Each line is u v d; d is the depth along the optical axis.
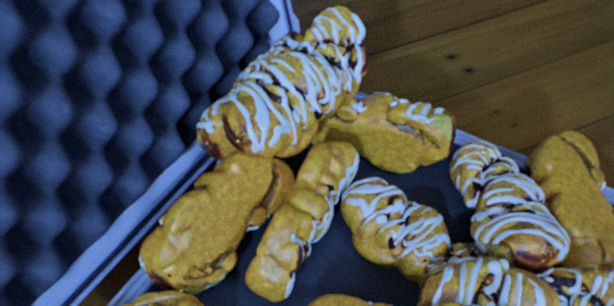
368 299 0.414
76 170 0.380
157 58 0.424
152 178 0.444
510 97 0.739
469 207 0.435
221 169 0.405
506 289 0.349
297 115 0.386
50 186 0.367
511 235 0.366
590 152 0.451
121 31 0.383
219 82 0.480
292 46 0.450
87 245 0.406
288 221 0.368
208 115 0.408
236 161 0.397
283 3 0.499
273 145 0.378
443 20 0.829
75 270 0.395
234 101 0.375
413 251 0.398
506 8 0.849
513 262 0.369
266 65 0.427
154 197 0.431
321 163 0.395
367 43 0.794
